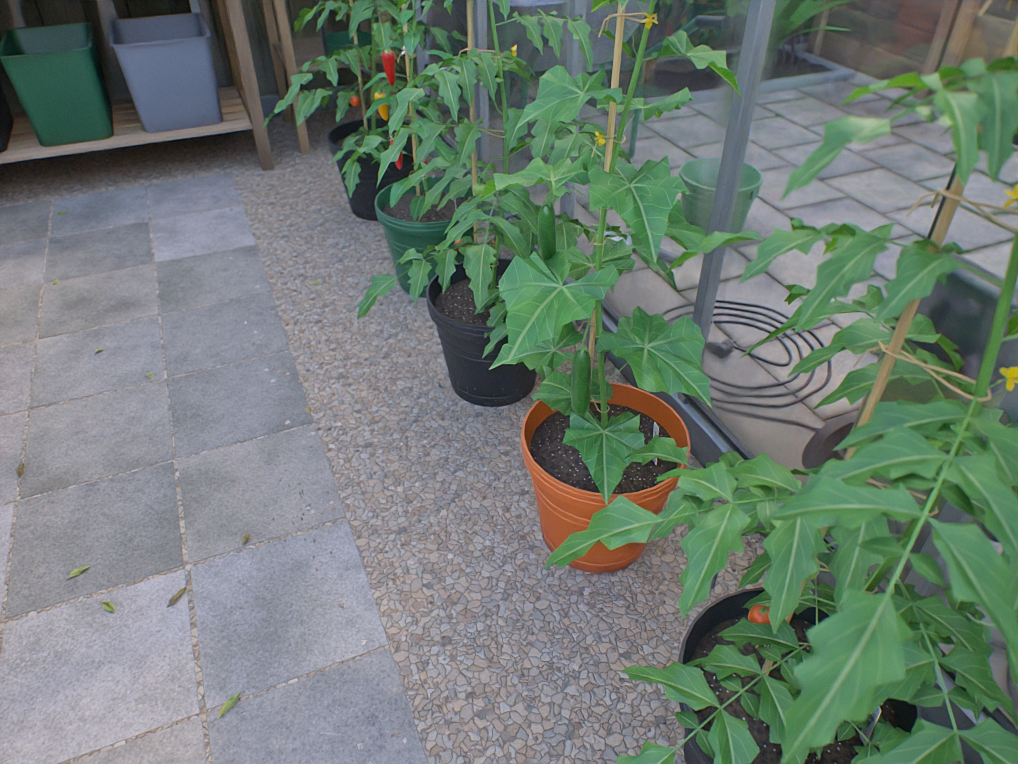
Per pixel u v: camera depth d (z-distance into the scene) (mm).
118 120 2750
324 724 1161
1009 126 436
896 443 545
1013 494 506
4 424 1701
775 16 3664
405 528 1466
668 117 3256
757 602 1008
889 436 549
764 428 1695
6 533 1455
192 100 2632
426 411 1738
